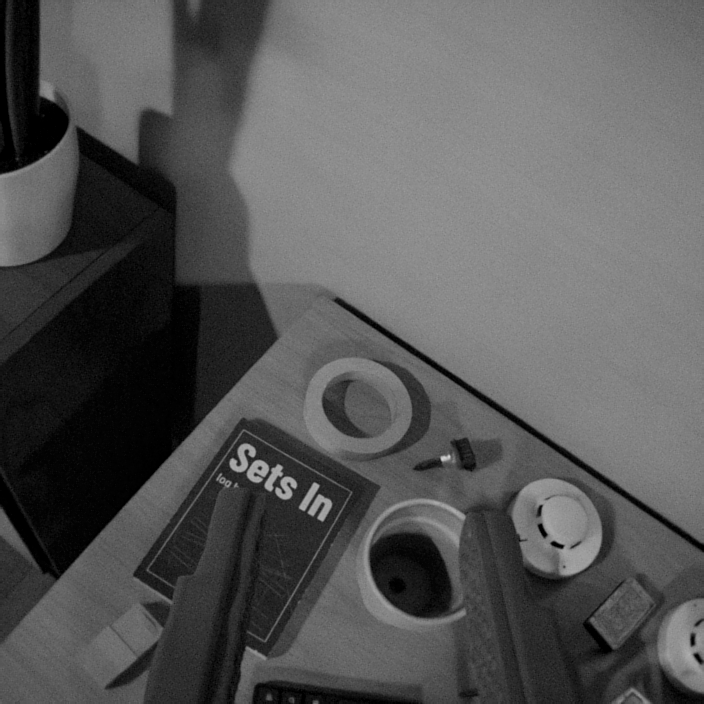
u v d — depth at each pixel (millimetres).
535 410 743
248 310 928
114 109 803
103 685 510
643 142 482
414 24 522
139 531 602
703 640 606
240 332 976
